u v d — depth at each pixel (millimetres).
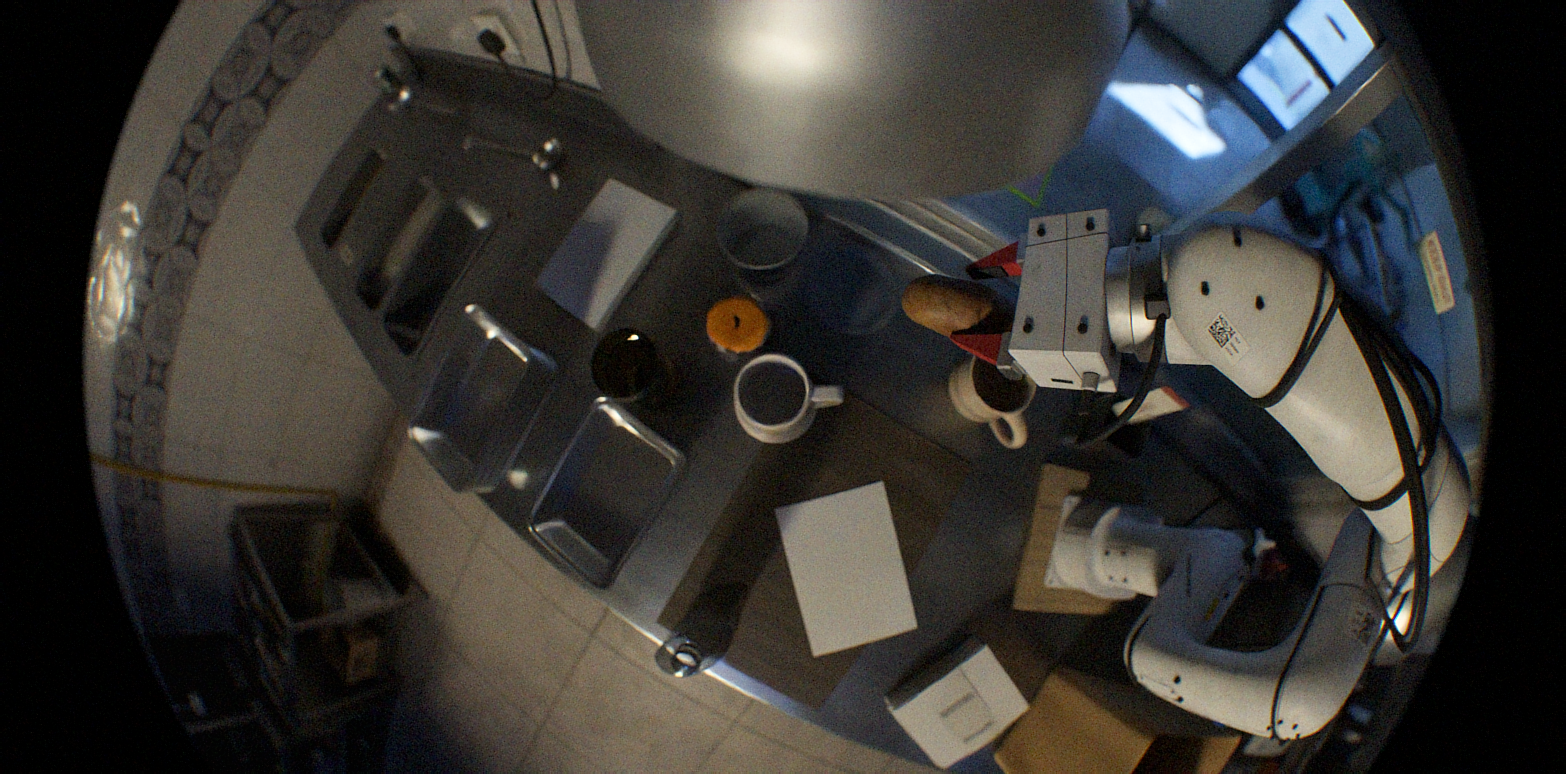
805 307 591
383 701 1017
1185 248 139
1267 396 109
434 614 1281
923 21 56
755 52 64
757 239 614
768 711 1236
